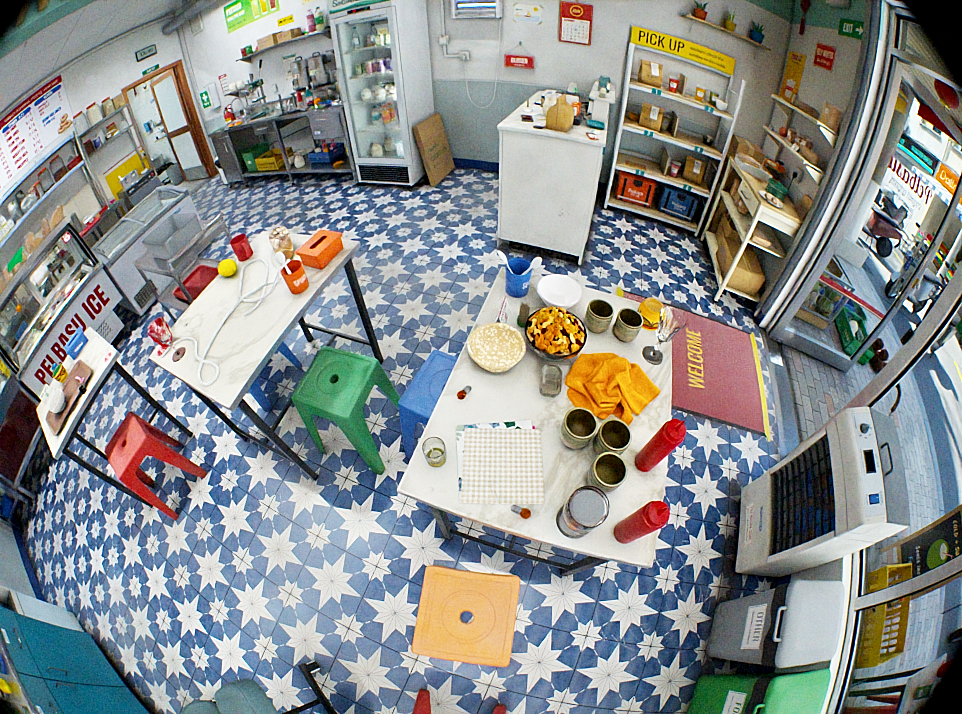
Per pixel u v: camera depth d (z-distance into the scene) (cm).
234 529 137.1
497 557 132.5
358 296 151.6
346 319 212.0
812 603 59.5
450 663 107.0
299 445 163.8
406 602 122.2
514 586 87.9
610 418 85.5
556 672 102.2
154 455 121.5
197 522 137.2
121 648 85.2
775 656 55.6
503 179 203.4
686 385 174.9
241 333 108.0
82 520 125.2
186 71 279.9
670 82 178.5
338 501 147.6
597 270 231.8
